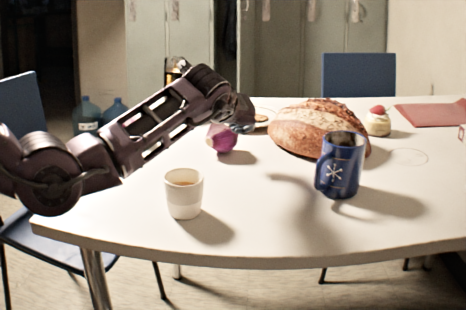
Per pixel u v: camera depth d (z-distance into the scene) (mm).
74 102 3807
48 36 5990
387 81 1453
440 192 489
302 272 1242
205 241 450
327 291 1102
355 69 1472
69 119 3229
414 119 853
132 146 427
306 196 556
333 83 1479
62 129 2952
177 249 431
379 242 400
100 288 525
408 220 434
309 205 526
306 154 693
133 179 632
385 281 1083
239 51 2020
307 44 2212
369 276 1136
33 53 4644
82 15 2902
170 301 1114
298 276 1221
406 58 1803
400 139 752
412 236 394
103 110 2976
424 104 975
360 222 458
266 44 2252
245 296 1135
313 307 1029
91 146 403
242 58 2064
